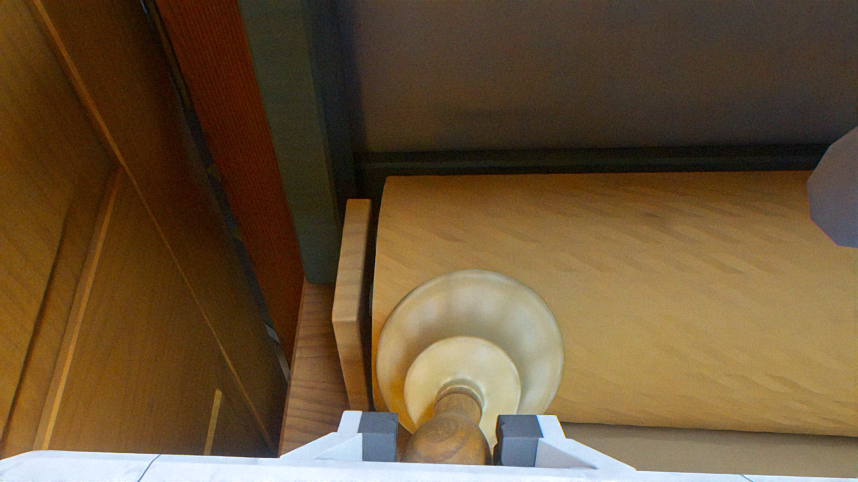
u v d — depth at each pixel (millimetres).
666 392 367
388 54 477
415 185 382
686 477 118
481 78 486
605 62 463
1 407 342
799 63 446
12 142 336
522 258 351
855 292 323
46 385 388
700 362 349
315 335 560
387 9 446
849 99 466
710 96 477
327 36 404
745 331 337
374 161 556
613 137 520
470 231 358
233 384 747
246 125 532
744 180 352
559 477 119
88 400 421
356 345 413
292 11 348
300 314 571
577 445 150
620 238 343
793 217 332
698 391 362
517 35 452
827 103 471
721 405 369
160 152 500
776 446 457
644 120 502
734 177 356
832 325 329
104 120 417
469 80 489
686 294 338
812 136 497
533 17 439
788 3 412
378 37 466
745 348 341
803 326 332
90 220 423
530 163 534
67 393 397
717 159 508
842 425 371
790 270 328
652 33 440
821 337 332
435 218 364
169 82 507
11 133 334
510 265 351
